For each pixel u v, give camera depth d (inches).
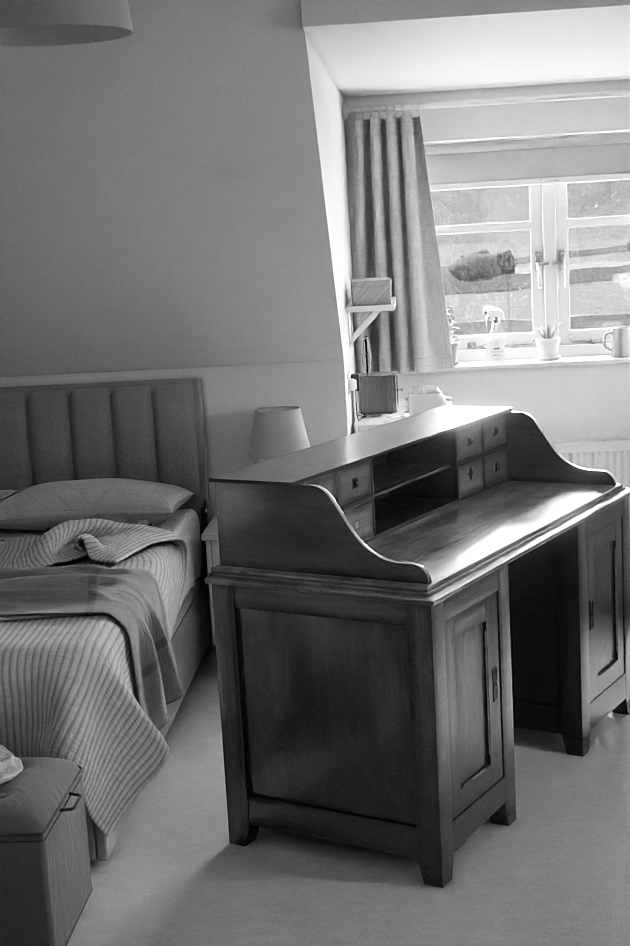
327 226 196.70
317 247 200.56
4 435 226.57
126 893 148.42
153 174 187.77
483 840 156.10
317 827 152.59
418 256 257.56
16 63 171.15
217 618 154.38
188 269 204.80
